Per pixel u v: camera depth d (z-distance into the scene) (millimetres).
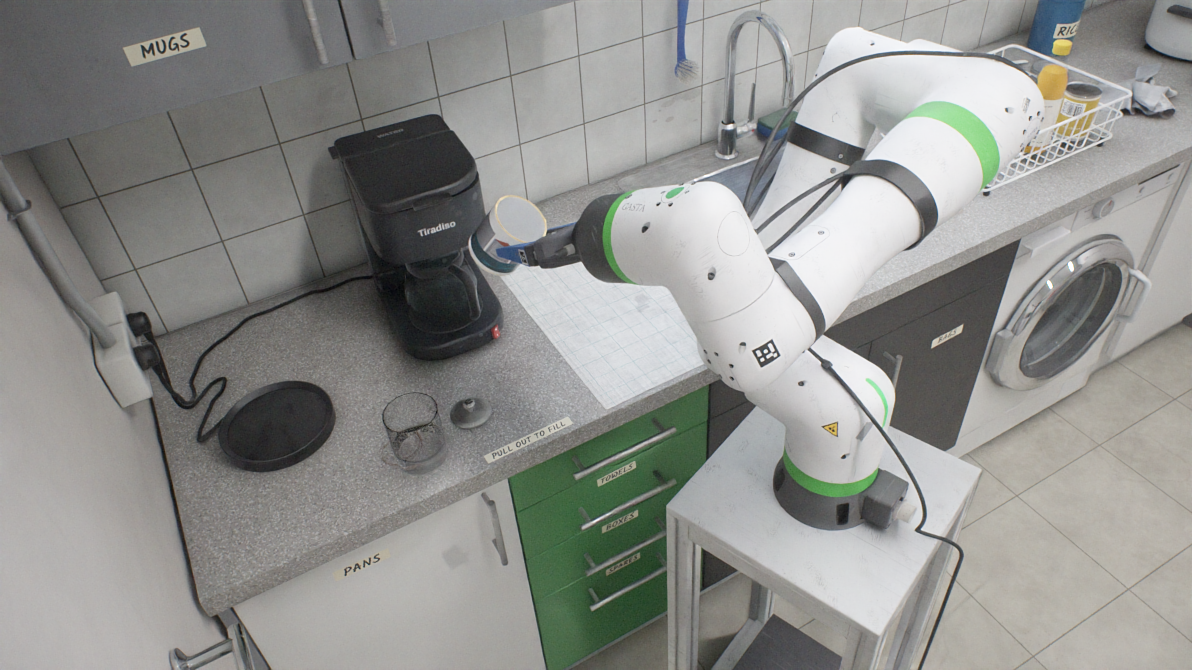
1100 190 1794
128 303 1540
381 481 1312
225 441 1370
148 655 873
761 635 1787
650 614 1931
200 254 1556
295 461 1343
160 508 1224
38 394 866
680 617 1467
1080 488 2315
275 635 1346
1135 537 2192
